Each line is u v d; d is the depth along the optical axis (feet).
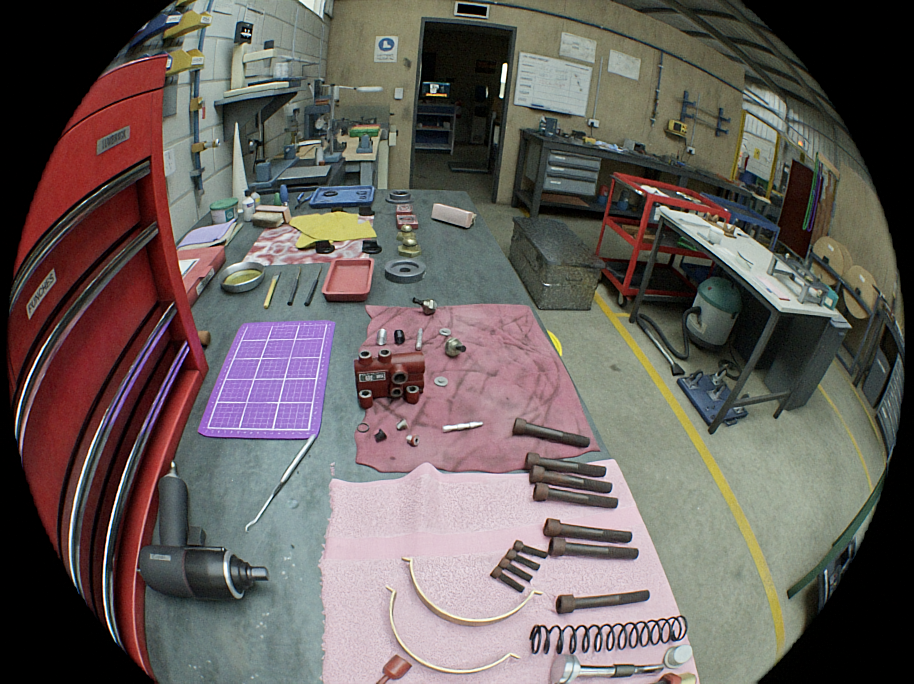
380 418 1.738
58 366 0.720
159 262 1.369
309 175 4.623
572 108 12.233
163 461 1.291
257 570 1.009
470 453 1.628
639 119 12.613
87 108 0.476
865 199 6.268
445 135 22.760
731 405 5.375
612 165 13.782
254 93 3.698
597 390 6.505
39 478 0.478
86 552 0.643
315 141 7.449
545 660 0.946
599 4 9.508
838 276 8.123
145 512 1.076
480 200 14.487
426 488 1.385
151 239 1.298
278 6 4.559
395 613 1.059
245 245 3.115
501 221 12.722
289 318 2.290
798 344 5.935
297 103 7.775
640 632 0.992
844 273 8.223
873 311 6.342
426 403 1.838
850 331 8.867
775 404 6.484
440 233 3.515
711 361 7.499
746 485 4.886
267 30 4.562
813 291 5.028
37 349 0.563
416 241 3.065
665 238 8.794
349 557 1.205
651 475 5.109
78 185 0.639
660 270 9.954
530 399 1.915
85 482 0.731
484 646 0.988
